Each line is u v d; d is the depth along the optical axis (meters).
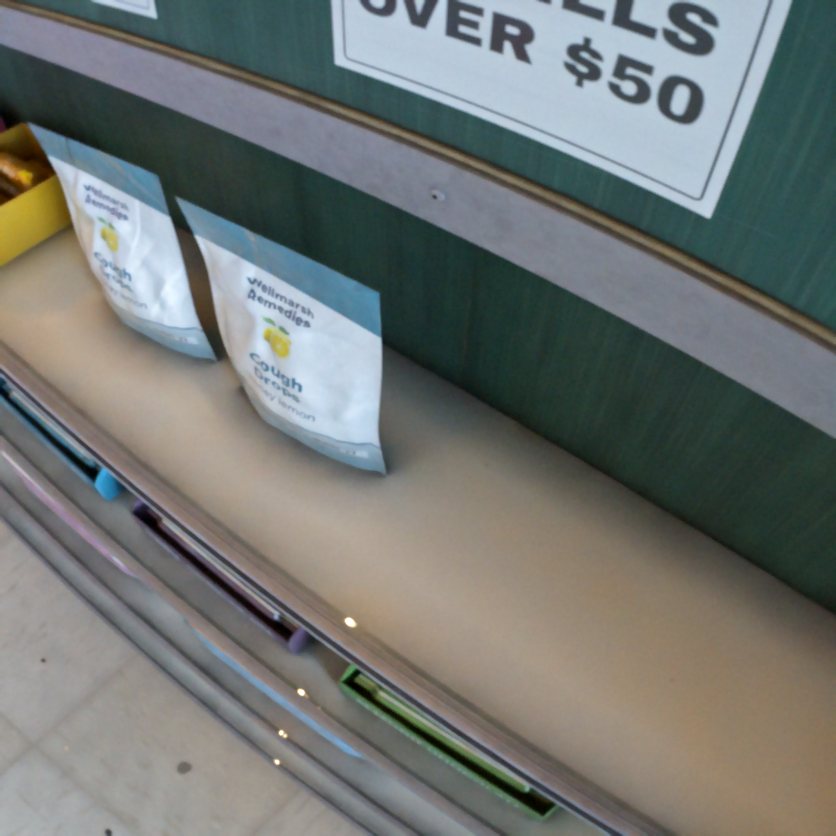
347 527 0.407
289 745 0.659
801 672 0.356
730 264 0.210
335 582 0.389
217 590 0.536
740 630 0.371
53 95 0.519
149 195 0.354
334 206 0.405
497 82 0.213
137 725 0.981
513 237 0.256
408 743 0.495
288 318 0.345
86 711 0.989
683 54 0.168
